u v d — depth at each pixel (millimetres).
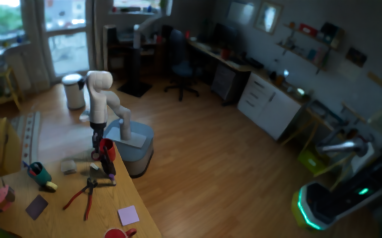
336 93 1684
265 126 2268
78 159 676
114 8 2036
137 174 1384
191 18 2901
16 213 382
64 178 583
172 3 2478
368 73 1233
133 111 2127
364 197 754
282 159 1951
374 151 720
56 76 2208
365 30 1107
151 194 1325
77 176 611
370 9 945
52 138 1484
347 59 1433
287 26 1822
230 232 1160
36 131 1475
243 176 1652
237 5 2561
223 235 1134
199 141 1944
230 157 1835
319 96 1909
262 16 2257
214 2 2899
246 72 2415
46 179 514
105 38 2066
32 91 1940
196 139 1961
